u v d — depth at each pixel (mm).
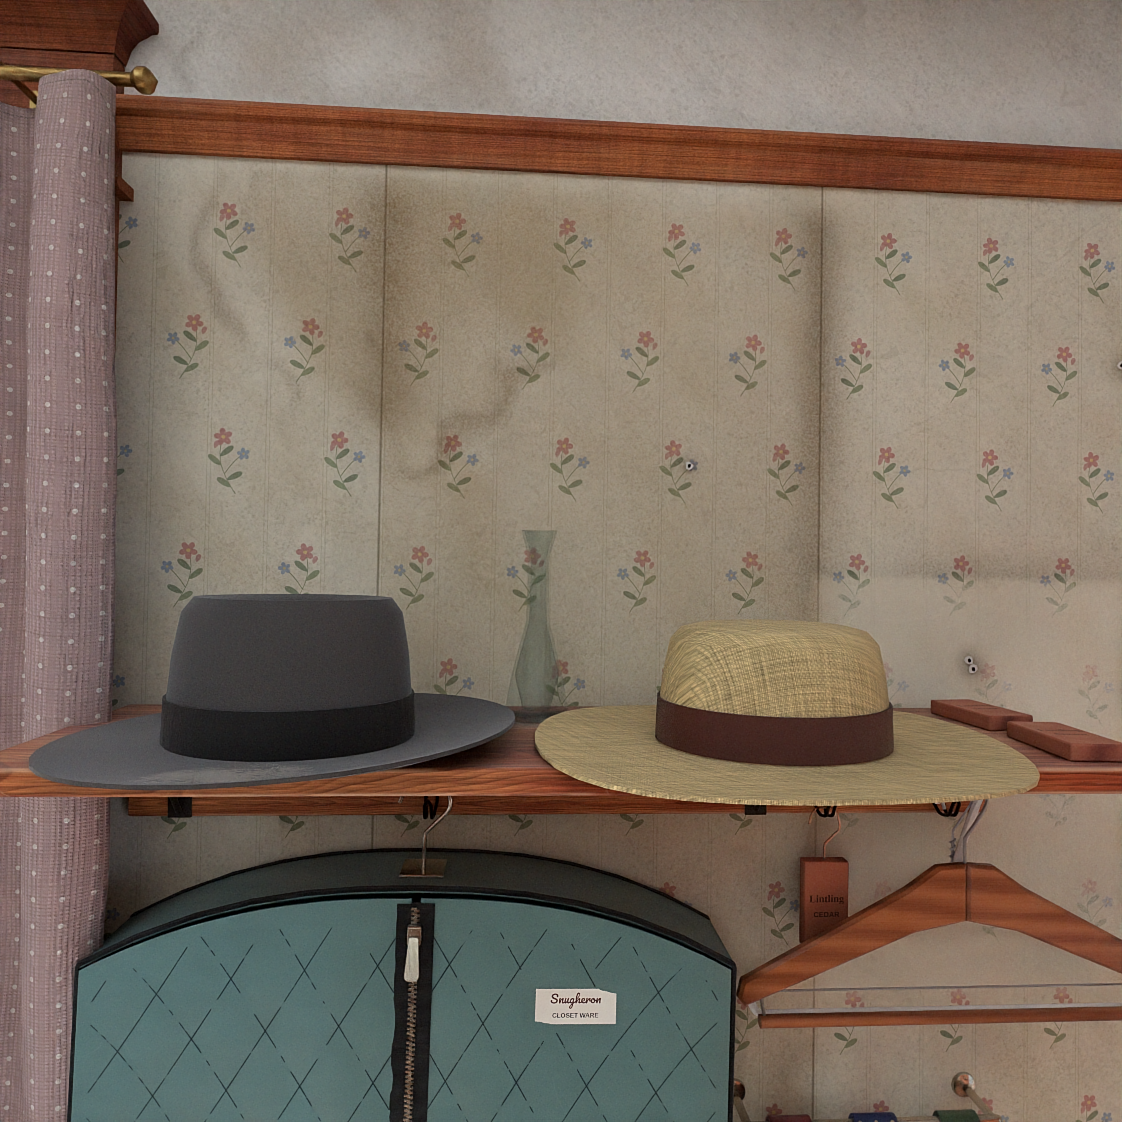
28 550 637
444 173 773
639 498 781
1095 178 805
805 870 740
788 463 792
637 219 786
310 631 528
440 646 765
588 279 781
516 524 772
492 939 647
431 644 764
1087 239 818
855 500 796
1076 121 819
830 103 801
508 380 774
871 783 490
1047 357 812
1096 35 822
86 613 646
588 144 768
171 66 757
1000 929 798
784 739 522
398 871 687
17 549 696
